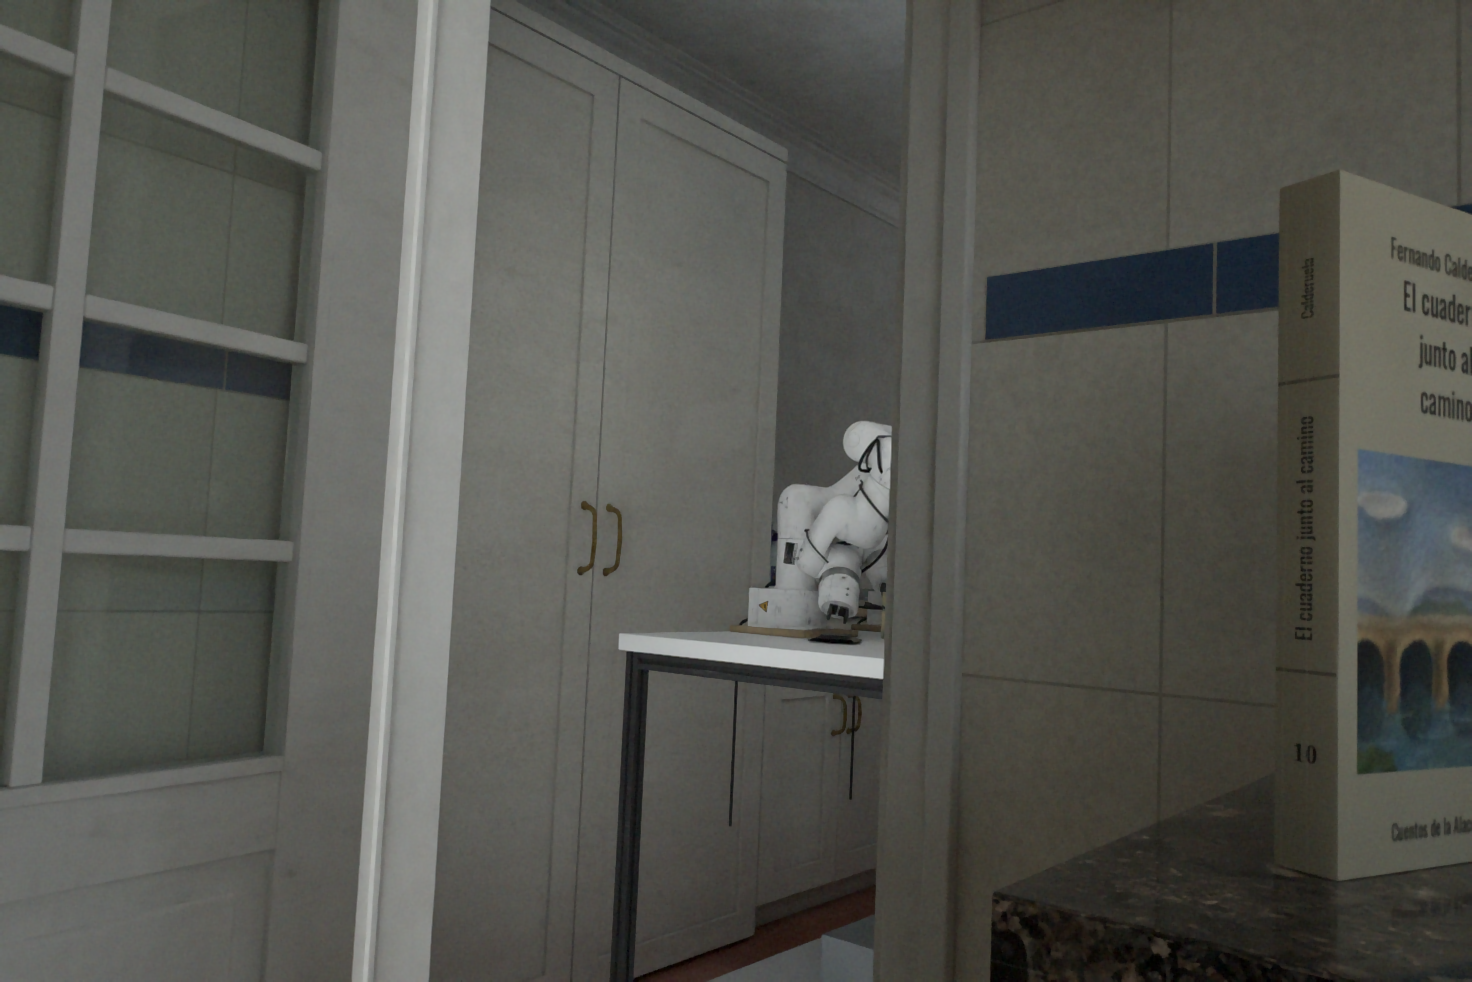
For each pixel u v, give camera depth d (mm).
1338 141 819
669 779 2731
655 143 2721
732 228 2948
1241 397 848
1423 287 343
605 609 2559
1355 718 317
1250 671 827
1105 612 901
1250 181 857
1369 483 325
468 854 2263
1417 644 333
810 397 4226
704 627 2840
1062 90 964
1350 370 323
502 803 2332
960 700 973
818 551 2030
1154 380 891
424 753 1663
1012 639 950
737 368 2957
